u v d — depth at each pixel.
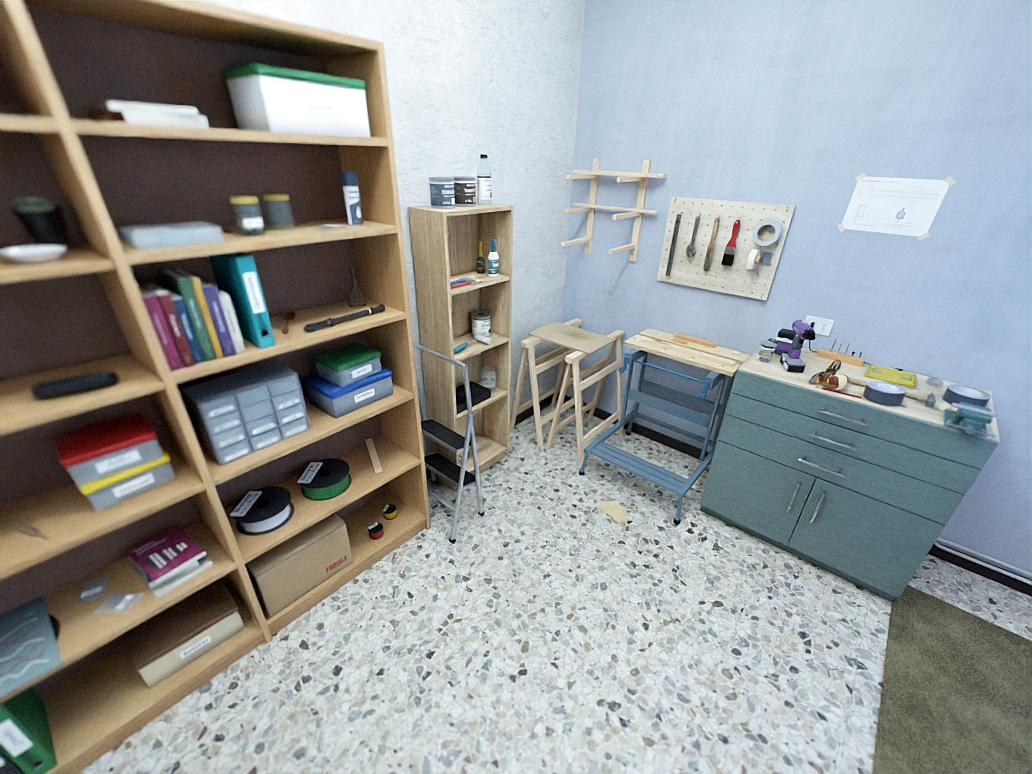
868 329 2.083
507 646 1.761
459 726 1.516
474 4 1.902
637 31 2.276
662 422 2.905
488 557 2.143
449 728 1.510
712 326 2.539
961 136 1.703
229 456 1.459
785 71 1.961
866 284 2.031
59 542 1.164
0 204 1.103
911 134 1.783
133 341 1.290
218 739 1.473
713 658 1.741
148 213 1.309
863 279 2.032
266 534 1.655
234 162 1.425
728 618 1.892
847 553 1.978
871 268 2.000
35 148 1.116
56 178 1.153
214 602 1.662
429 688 1.619
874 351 2.097
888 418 1.706
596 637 1.802
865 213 1.949
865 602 1.981
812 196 2.047
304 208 1.626
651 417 2.958
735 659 1.740
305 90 1.265
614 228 2.718
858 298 2.067
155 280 1.370
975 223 1.755
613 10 2.315
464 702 1.581
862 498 1.861
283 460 1.886
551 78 2.376
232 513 1.656
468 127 2.075
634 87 2.374
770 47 1.966
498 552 2.171
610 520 2.379
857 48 1.798
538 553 2.171
